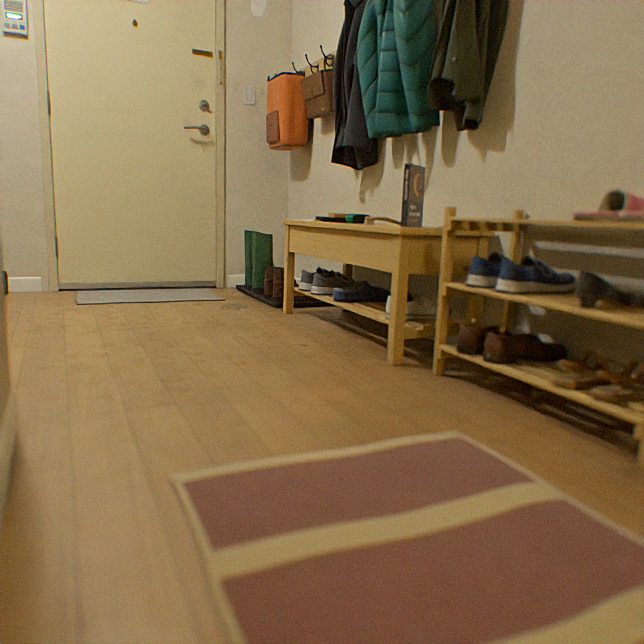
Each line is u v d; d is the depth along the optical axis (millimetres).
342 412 1458
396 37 2104
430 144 2318
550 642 683
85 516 929
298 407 1484
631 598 767
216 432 1298
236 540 863
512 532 919
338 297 2401
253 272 3408
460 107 2036
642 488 1099
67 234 3268
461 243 1960
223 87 3462
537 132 1803
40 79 3066
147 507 963
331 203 3181
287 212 3795
